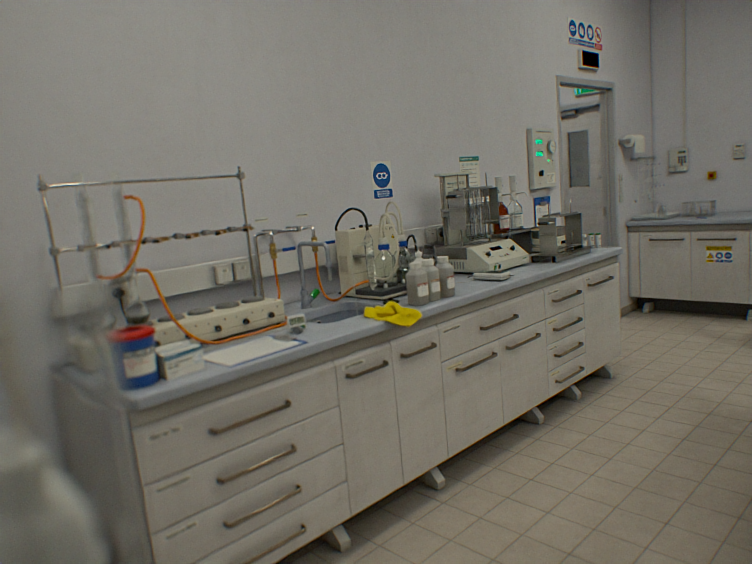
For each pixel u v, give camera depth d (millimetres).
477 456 3011
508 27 4054
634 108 5552
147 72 2341
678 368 4022
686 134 5651
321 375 2122
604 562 2104
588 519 2374
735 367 3937
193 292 2527
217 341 2141
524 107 4244
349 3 3051
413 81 3418
